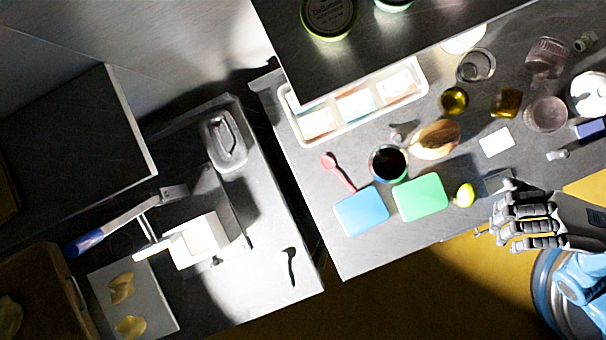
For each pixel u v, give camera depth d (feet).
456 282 7.162
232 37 3.419
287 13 2.760
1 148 2.915
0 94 2.572
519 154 4.254
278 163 6.678
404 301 7.282
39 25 2.092
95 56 2.700
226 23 3.108
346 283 7.383
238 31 3.353
